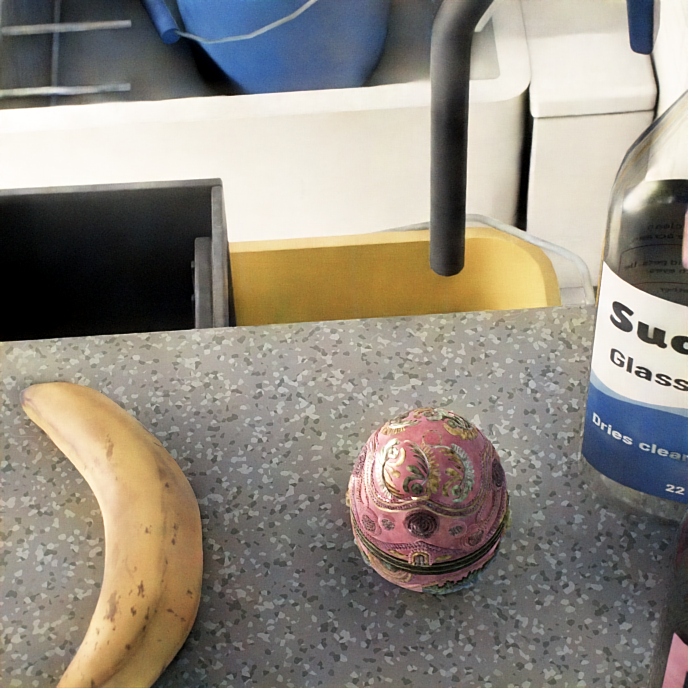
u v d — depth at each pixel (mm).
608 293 629
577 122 1743
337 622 696
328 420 750
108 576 680
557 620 693
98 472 709
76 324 1429
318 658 687
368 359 768
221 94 2078
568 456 736
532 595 700
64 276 1384
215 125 1717
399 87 1726
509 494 727
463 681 680
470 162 1776
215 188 1312
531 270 1478
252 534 720
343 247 1484
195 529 691
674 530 715
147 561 675
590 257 1898
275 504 728
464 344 771
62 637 696
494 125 1738
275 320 1544
